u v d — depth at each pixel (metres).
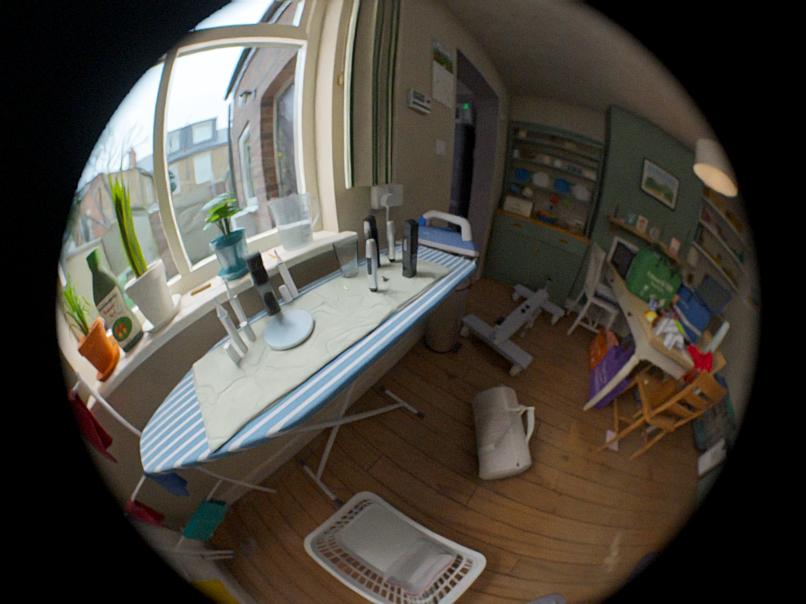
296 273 0.546
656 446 0.436
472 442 0.902
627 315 0.793
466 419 1.018
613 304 1.202
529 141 1.434
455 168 1.725
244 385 0.253
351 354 0.335
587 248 1.516
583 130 1.007
